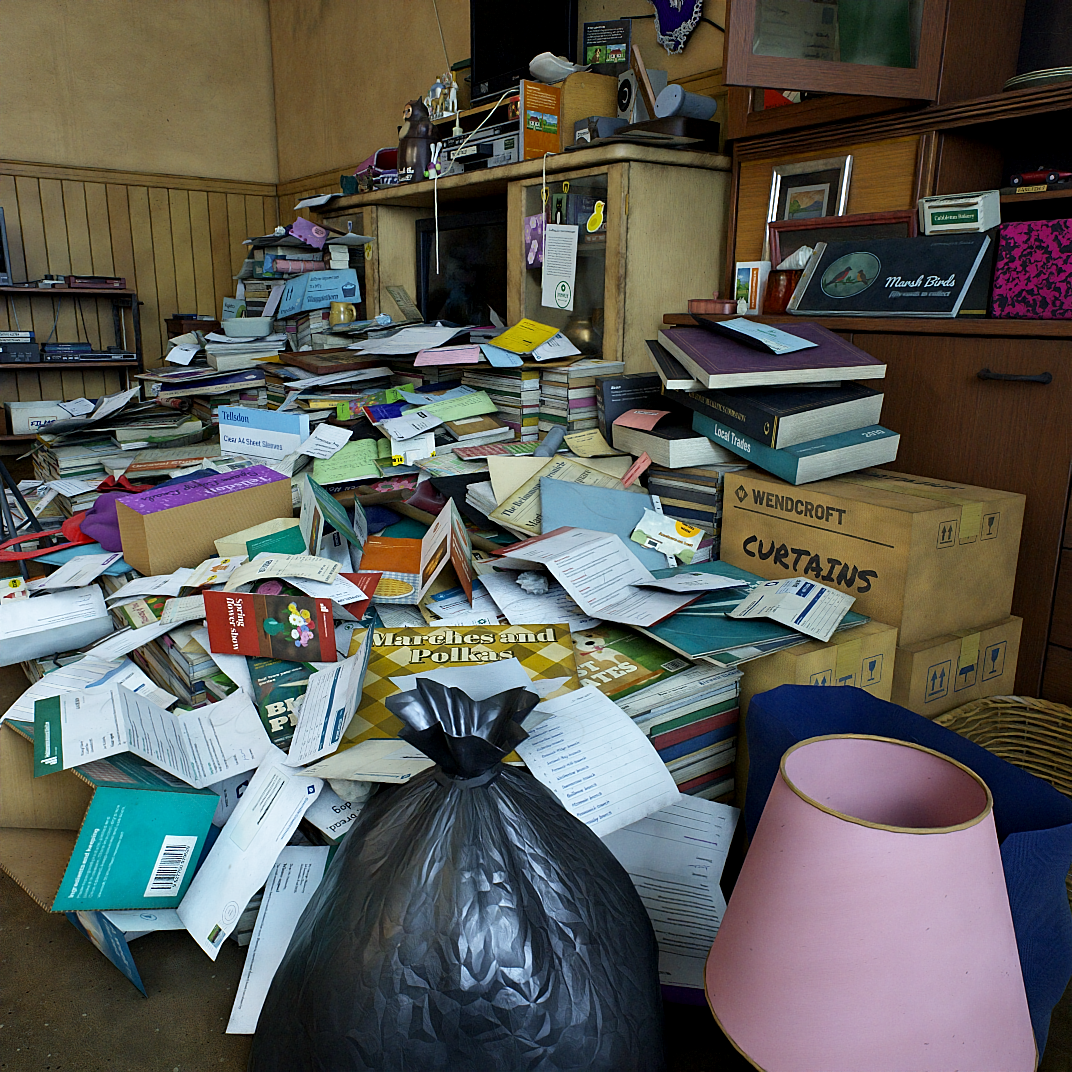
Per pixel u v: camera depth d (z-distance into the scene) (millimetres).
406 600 1490
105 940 1133
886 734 1197
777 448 1562
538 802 891
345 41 4362
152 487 2256
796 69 1666
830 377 1584
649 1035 828
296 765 1128
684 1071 1001
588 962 810
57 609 1972
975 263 1629
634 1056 807
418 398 2305
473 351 2204
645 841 1174
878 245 1789
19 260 4631
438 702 902
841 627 1342
